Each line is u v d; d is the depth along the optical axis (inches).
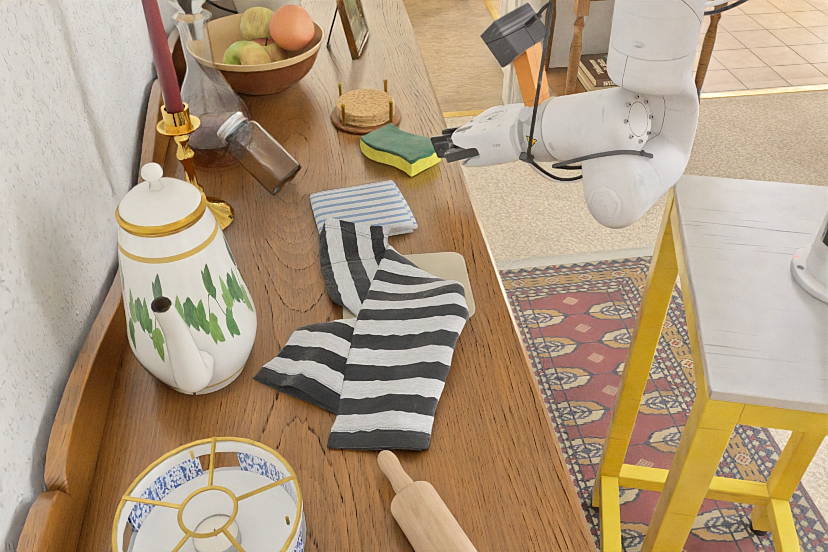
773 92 123.72
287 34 48.36
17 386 24.06
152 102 43.73
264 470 26.12
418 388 28.52
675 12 26.73
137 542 24.49
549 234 94.07
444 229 38.38
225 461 27.42
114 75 38.89
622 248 91.80
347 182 41.82
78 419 25.93
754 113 118.39
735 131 113.99
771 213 40.10
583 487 65.31
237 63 48.19
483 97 123.05
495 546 24.77
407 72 52.72
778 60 133.63
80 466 25.70
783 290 35.28
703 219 39.71
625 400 53.97
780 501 58.01
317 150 44.52
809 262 35.68
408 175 42.35
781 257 37.19
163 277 25.70
